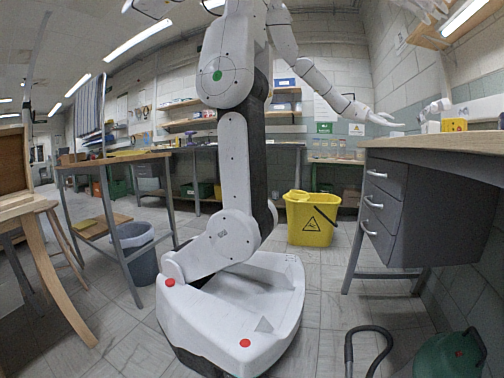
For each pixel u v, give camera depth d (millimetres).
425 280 734
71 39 1334
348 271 900
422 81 774
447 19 228
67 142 4544
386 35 1081
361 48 1678
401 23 759
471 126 421
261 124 494
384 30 1081
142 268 987
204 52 389
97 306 745
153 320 759
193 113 2494
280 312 560
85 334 466
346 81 1877
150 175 2442
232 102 408
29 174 427
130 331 652
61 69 1941
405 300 758
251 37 356
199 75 410
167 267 611
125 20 1511
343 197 1990
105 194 660
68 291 768
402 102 1133
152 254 1059
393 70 1166
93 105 594
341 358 538
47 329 421
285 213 2399
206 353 416
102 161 622
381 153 586
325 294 967
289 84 1943
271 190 2531
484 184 287
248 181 456
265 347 368
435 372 154
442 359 164
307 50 1922
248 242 449
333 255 1379
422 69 731
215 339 389
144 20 285
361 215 800
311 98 2079
